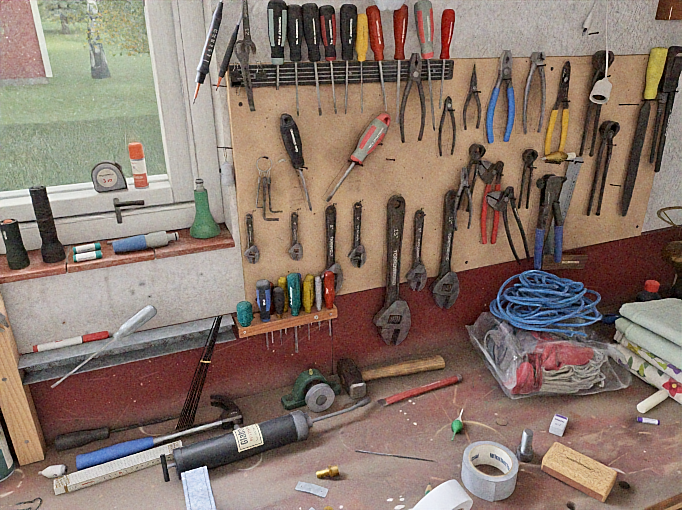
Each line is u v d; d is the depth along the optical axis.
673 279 1.723
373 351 1.377
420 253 1.295
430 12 1.061
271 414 1.227
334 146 1.127
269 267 1.178
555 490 1.034
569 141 1.353
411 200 1.247
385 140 1.165
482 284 1.428
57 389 1.106
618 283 1.631
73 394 1.123
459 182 1.278
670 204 1.615
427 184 1.247
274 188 1.114
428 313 1.397
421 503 0.889
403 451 1.125
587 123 1.332
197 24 1.044
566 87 1.278
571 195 1.408
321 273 1.226
